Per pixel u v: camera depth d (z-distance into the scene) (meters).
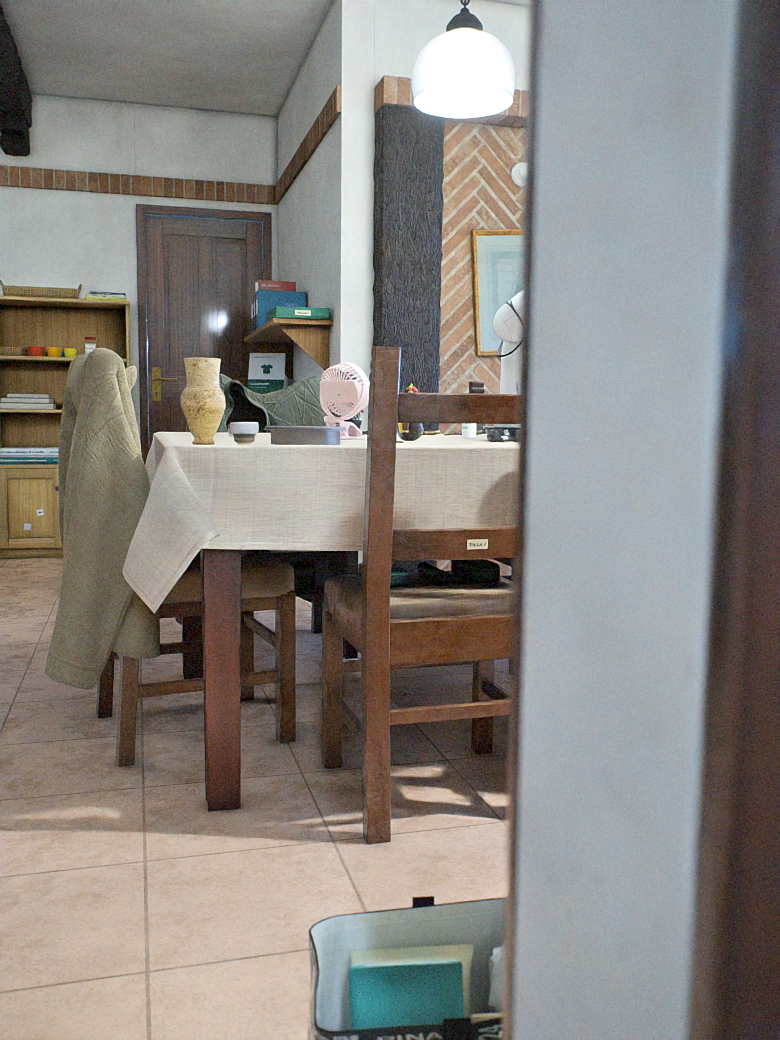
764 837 0.248
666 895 0.272
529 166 0.355
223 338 5.735
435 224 3.964
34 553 5.282
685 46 0.254
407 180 3.913
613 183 0.294
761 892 0.249
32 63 4.826
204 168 5.570
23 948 1.441
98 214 5.445
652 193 0.272
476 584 2.030
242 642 2.674
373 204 4.015
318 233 4.478
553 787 0.345
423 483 1.903
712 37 0.243
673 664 0.266
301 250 4.936
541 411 0.349
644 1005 0.285
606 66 0.297
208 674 1.906
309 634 3.519
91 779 2.107
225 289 5.706
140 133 5.456
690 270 0.254
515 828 0.382
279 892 1.618
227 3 4.096
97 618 2.057
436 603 1.863
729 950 0.249
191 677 2.901
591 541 0.312
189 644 2.624
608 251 0.298
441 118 3.927
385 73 3.968
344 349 4.052
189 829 1.859
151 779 2.111
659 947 0.276
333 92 3.995
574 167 0.319
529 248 0.357
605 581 0.304
